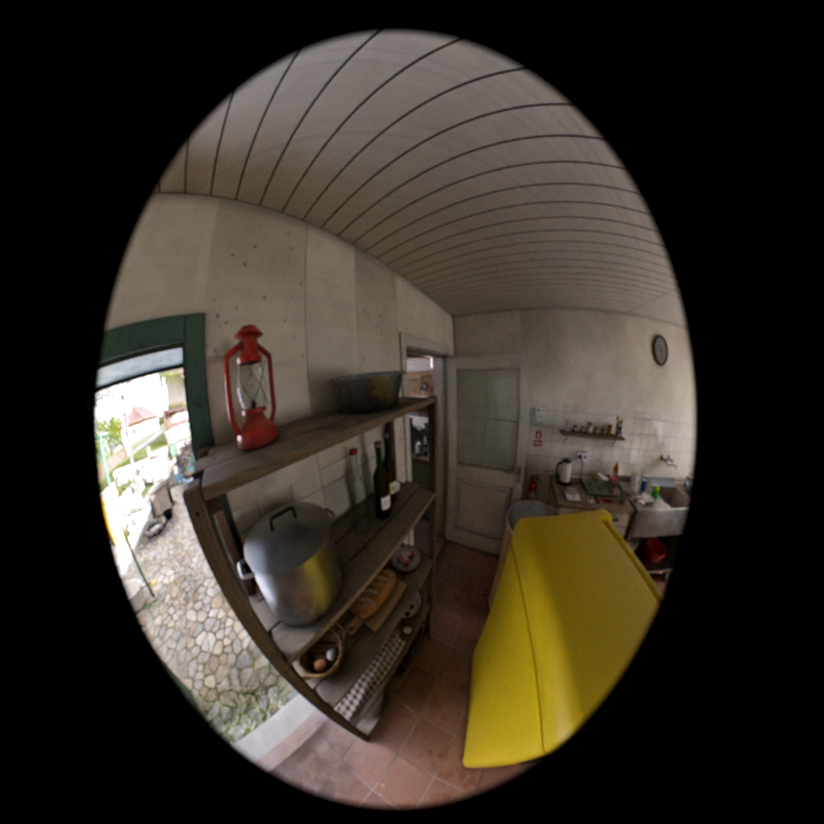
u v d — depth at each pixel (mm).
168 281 198
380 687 624
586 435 1297
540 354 1641
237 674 613
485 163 340
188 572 1237
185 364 295
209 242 281
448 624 1331
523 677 293
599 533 455
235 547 388
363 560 594
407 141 306
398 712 691
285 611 330
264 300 495
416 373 6911
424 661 1052
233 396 441
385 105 197
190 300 277
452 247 864
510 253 816
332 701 359
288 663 254
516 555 669
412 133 280
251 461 276
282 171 307
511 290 1306
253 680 646
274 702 568
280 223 478
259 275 461
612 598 214
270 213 432
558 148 168
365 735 477
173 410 5039
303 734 434
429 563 1020
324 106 169
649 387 737
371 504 914
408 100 185
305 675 391
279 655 239
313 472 720
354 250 819
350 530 744
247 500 480
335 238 708
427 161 374
